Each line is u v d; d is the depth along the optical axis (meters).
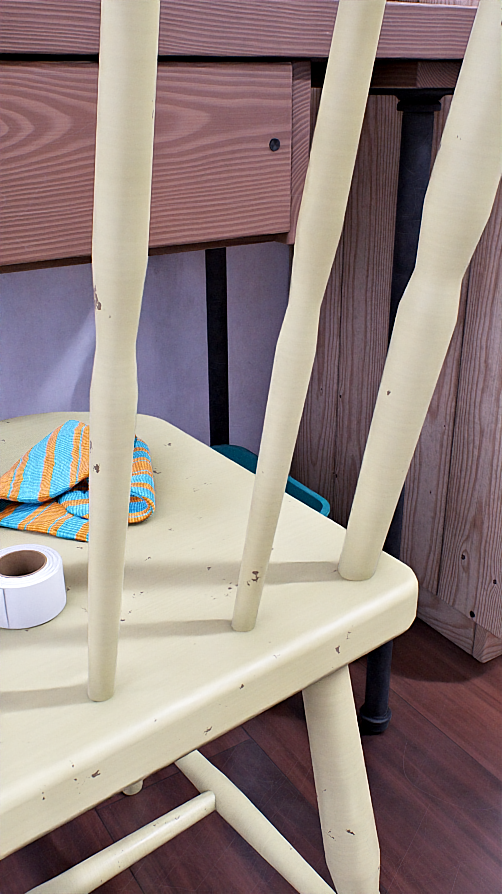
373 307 1.064
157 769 0.356
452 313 0.364
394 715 0.982
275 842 0.627
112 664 0.344
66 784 0.323
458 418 0.978
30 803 0.315
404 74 0.642
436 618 1.125
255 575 0.379
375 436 0.399
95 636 0.332
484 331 0.914
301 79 0.569
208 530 0.489
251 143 0.559
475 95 0.318
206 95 0.530
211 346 1.073
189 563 0.455
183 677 0.368
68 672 0.372
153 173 0.528
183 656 0.382
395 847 0.813
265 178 0.573
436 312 0.360
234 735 0.953
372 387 1.101
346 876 0.520
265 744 0.940
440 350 0.371
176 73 0.514
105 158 0.230
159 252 0.575
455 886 0.773
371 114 0.990
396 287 0.750
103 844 0.818
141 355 1.127
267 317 1.218
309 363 0.323
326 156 0.280
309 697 0.479
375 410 0.397
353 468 1.177
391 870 0.789
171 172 0.535
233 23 0.517
